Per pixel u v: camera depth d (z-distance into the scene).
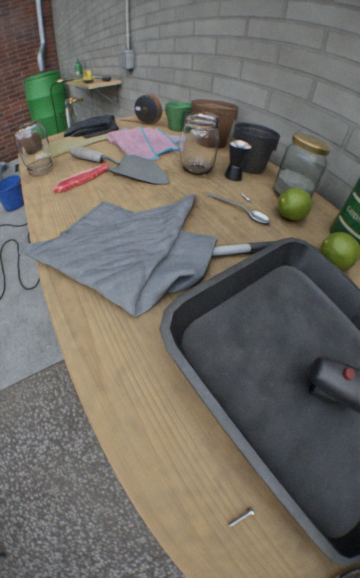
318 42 0.236
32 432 0.900
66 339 0.256
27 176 0.482
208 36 0.429
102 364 0.242
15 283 1.371
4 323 1.209
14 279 1.390
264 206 0.410
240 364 0.242
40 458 0.837
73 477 0.808
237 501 0.167
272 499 0.166
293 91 0.372
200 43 0.469
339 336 0.259
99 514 0.723
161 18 0.486
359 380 0.174
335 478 0.167
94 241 0.327
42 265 0.318
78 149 0.494
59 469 0.820
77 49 1.206
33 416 0.943
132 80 0.887
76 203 0.403
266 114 0.475
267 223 0.381
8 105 1.933
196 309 0.255
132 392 0.227
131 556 0.616
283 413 0.211
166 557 0.620
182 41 0.511
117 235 0.343
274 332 0.263
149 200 0.406
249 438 0.197
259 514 0.158
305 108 0.377
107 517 0.719
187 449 0.197
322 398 0.211
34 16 1.112
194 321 0.266
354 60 0.208
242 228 0.369
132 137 0.564
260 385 0.228
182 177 0.457
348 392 0.176
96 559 0.590
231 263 0.325
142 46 0.670
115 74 0.982
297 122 0.417
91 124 0.607
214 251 0.319
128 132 0.576
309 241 0.362
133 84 0.901
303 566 0.114
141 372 0.239
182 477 0.182
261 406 0.216
